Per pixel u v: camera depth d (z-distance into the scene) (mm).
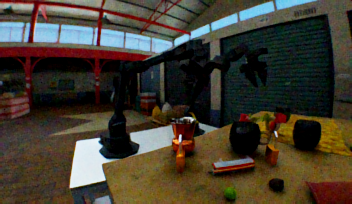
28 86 5686
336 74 1159
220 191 213
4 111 2870
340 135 343
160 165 313
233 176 254
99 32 8305
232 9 9741
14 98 3288
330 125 475
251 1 8323
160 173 278
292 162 265
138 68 530
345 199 90
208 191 216
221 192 210
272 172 244
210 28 11832
